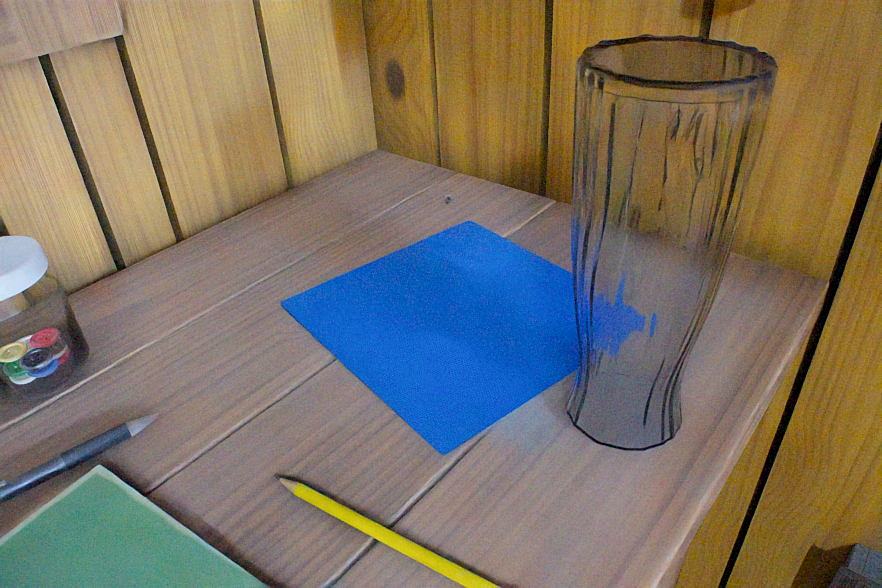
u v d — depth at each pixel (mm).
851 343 508
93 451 366
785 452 598
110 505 327
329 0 639
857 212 482
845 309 499
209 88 572
